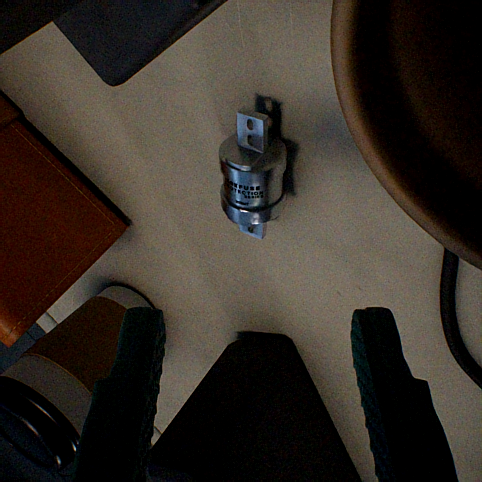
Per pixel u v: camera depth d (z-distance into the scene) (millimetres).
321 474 431
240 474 376
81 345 425
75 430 403
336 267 357
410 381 191
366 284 353
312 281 372
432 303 338
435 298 335
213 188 368
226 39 306
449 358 355
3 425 426
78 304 517
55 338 429
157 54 212
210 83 326
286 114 314
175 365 499
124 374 194
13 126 406
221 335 446
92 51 207
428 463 167
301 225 351
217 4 218
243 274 398
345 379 409
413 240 321
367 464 451
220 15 300
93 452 170
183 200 386
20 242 383
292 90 304
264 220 326
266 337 423
